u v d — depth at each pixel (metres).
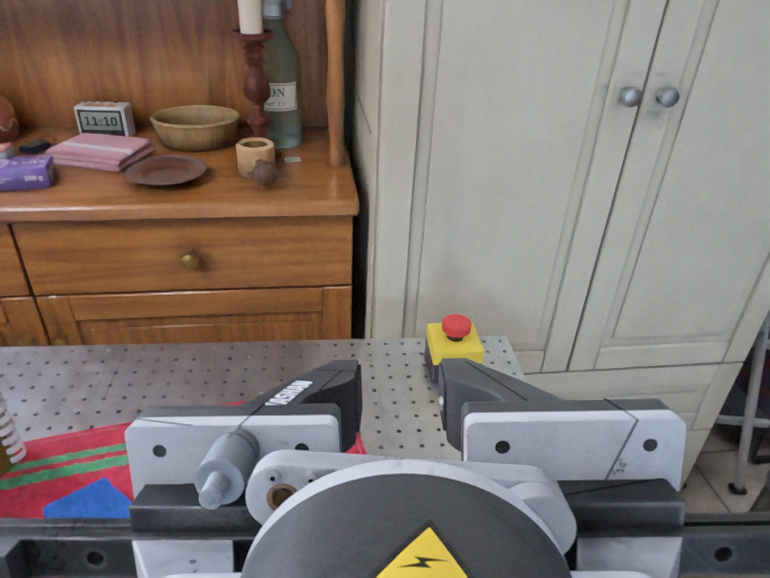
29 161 0.978
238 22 1.185
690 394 1.256
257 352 0.842
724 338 1.181
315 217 1.005
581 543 0.106
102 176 1.029
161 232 0.985
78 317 1.056
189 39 1.191
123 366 0.805
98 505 0.579
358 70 1.141
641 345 1.162
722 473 1.604
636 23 0.814
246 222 0.994
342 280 1.081
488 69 0.827
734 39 0.845
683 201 0.986
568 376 1.177
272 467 0.097
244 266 1.040
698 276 1.080
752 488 1.564
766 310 1.145
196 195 0.973
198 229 0.991
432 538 0.072
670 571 0.098
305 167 1.100
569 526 0.093
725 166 0.959
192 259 0.988
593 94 0.869
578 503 0.108
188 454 0.117
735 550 0.107
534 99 0.859
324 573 0.069
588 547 0.105
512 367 0.834
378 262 0.977
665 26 0.821
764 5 0.823
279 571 0.074
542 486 0.095
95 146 1.079
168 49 1.196
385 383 0.795
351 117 1.306
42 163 0.972
